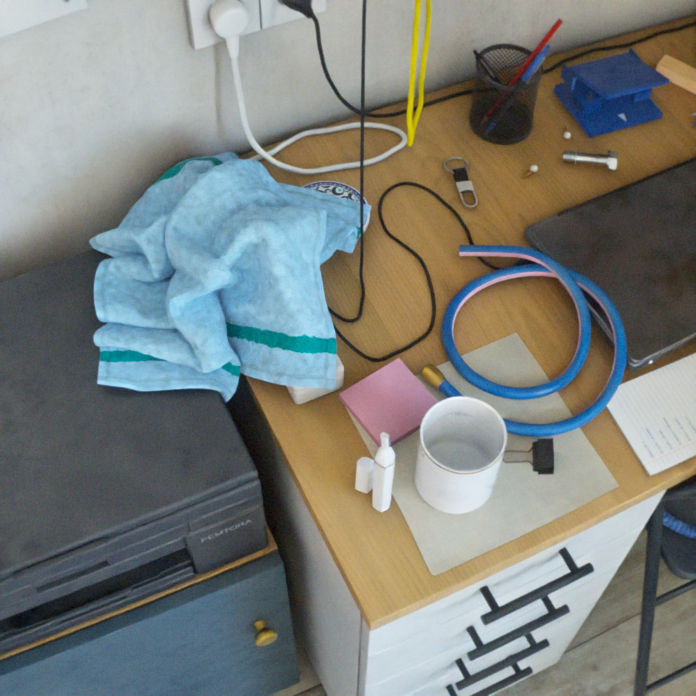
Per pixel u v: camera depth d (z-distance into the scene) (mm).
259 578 1154
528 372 1074
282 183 1198
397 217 1196
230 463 1008
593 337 1099
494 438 971
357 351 1080
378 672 1130
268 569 1147
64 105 1090
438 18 1234
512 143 1260
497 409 1050
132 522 974
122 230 1119
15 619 1054
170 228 1077
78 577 1015
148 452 1015
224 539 1085
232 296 1091
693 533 1255
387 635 1023
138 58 1086
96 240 1146
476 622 1142
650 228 1156
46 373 1068
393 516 985
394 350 1092
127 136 1167
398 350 1088
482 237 1178
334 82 1246
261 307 1046
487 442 991
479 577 959
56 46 1023
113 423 1034
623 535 1137
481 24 1274
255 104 1218
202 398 1050
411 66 949
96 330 1098
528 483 1002
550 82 1329
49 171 1154
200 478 999
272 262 1016
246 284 1080
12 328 1101
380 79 1277
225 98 1189
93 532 966
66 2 972
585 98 1269
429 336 1102
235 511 1044
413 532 975
